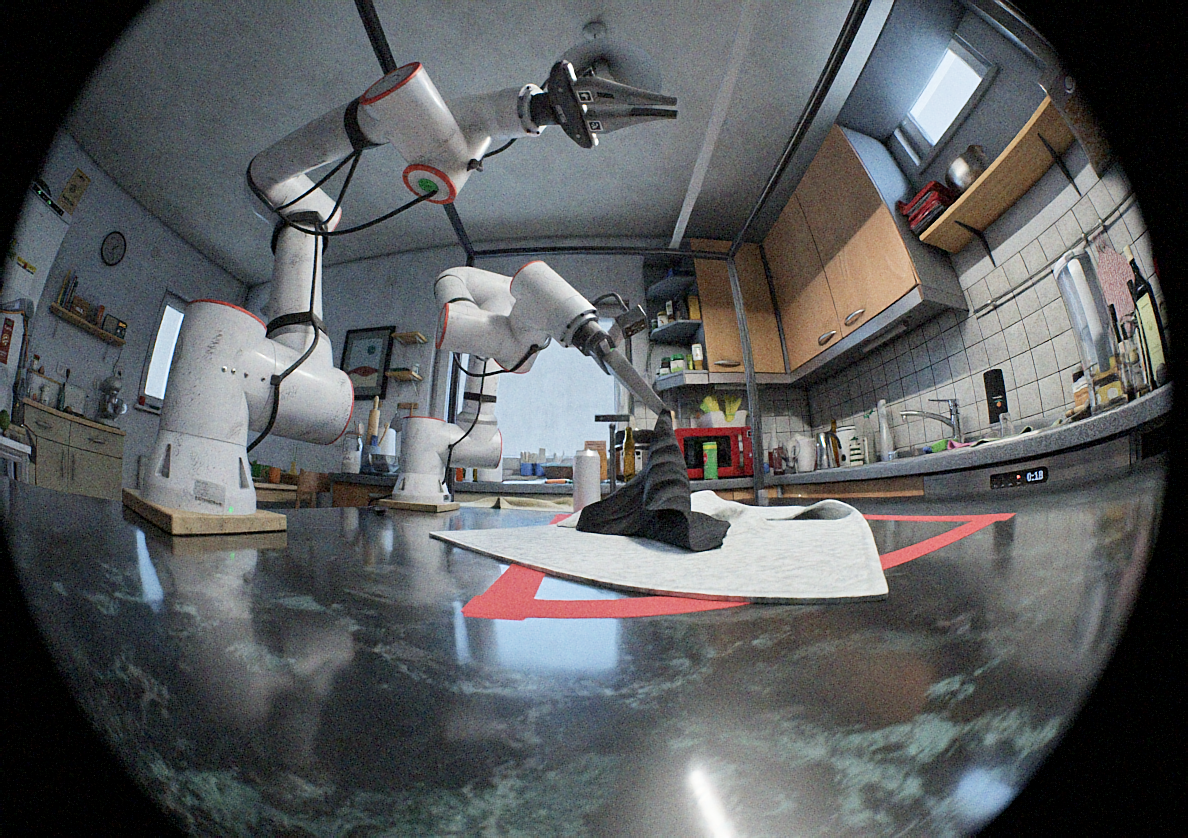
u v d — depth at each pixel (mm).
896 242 874
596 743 66
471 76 1137
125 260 970
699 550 316
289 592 142
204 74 499
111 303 919
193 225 1467
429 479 824
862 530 297
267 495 1541
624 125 366
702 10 784
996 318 652
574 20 890
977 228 626
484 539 408
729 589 190
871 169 928
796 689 77
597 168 1774
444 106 309
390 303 2332
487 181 1841
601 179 1860
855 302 1177
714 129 843
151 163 738
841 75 897
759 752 52
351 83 1009
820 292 1428
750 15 443
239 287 2354
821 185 1247
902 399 1218
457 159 369
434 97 286
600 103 338
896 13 341
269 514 290
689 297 1933
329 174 344
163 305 1510
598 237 2390
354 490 1462
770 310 1880
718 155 1604
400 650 112
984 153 473
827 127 1235
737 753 54
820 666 87
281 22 510
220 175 1194
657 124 1445
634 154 1660
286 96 925
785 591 168
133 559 79
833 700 64
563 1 795
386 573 225
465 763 54
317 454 2094
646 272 2287
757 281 1926
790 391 2091
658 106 1333
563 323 528
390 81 252
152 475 170
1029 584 57
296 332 384
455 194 396
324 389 395
